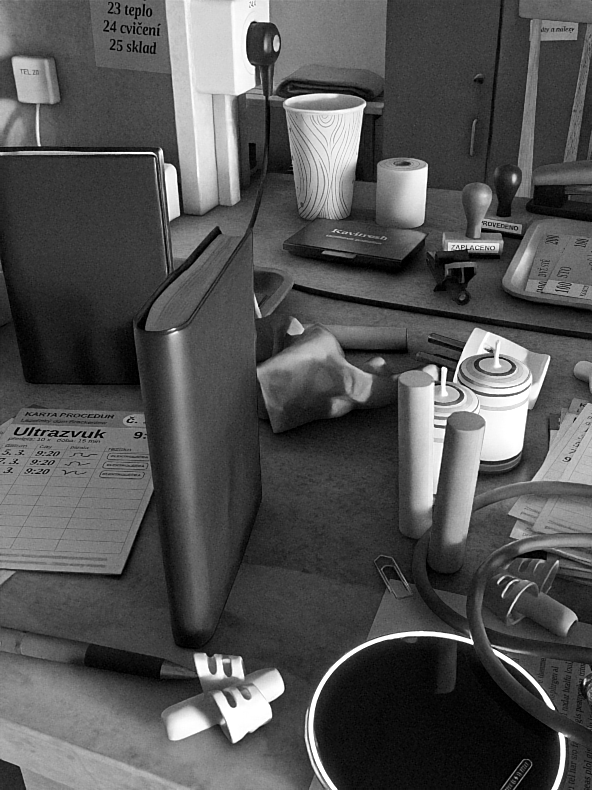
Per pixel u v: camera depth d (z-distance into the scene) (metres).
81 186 0.508
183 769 0.324
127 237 0.524
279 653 0.372
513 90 2.321
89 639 0.381
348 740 0.324
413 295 0.696
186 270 0.349
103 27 0.923
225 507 0.381
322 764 0.316
